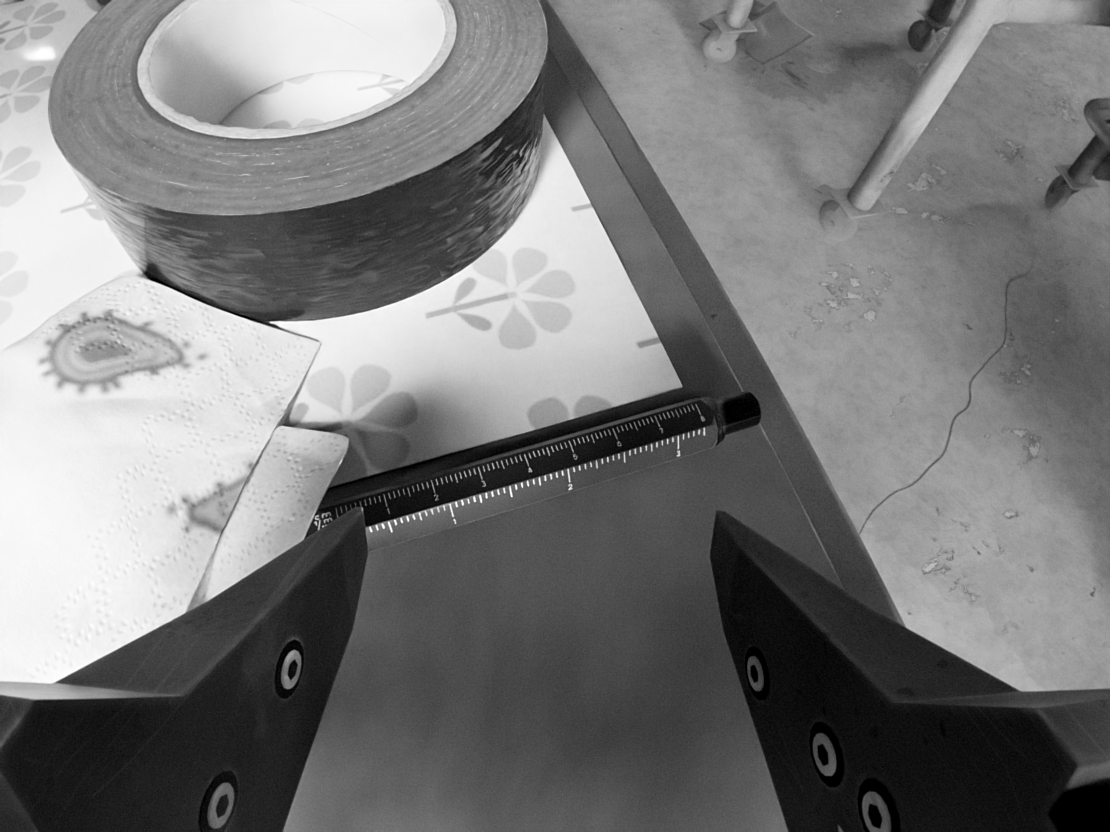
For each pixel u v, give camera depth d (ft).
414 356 0.541
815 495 0.511
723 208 4.155
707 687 0.436
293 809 0.390
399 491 0.453
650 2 5.246
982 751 0.180
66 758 0.171
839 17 5.346
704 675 0.440
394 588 0.458
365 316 0.557
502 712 0.424
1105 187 4.570
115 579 0.413
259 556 0.427
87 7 0.772
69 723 0.172
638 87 4.687
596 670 0.439
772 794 0.406
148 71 0.512
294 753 0.313
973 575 3.107
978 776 0.181
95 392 0.467
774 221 4.127
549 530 0.483
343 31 0.665
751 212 4.152
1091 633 2.978
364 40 0.672
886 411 3.521
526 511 0.489
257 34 0.636
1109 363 3.767
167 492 0.445
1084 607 3.040
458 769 0.407
